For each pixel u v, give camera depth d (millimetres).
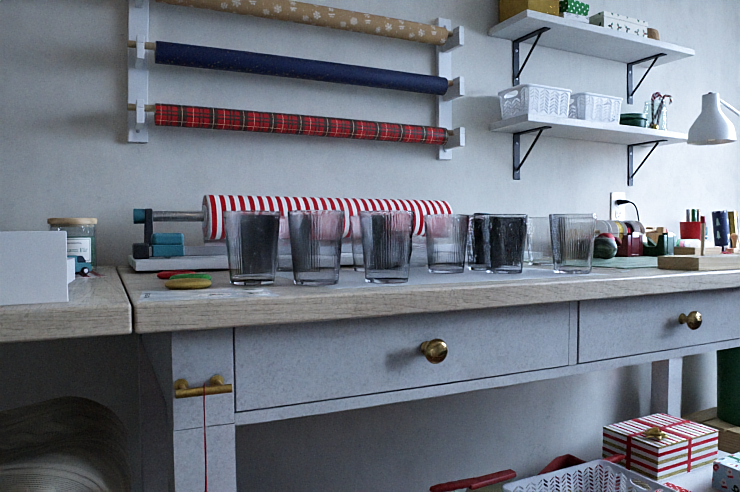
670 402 1917
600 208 1932
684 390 2155
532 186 1800
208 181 1369
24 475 593
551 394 1856
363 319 732
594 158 1915
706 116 1656
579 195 1888
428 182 1634
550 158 1830
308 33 1468
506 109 1671
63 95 1227
